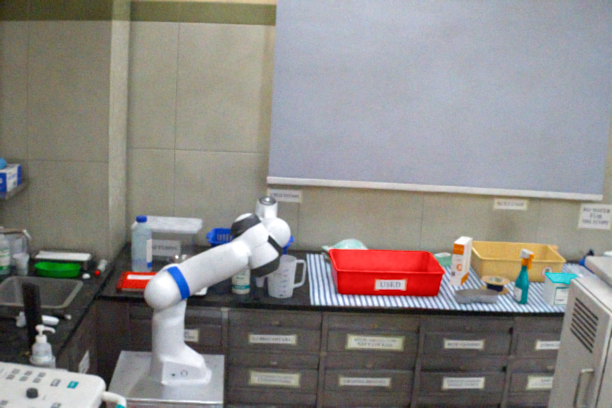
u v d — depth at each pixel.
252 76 3.570
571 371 1.913
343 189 3.711
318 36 3.475
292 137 3.584
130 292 3.041
